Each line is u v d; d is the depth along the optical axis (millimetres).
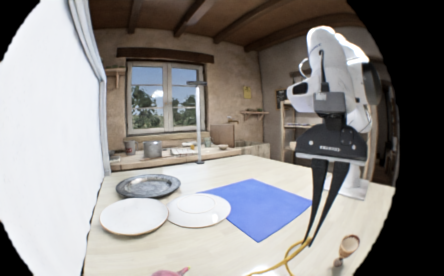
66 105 364
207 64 2130
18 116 127
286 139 2248
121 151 1780
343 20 677
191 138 2140
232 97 2351
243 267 287
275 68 2242
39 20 95
